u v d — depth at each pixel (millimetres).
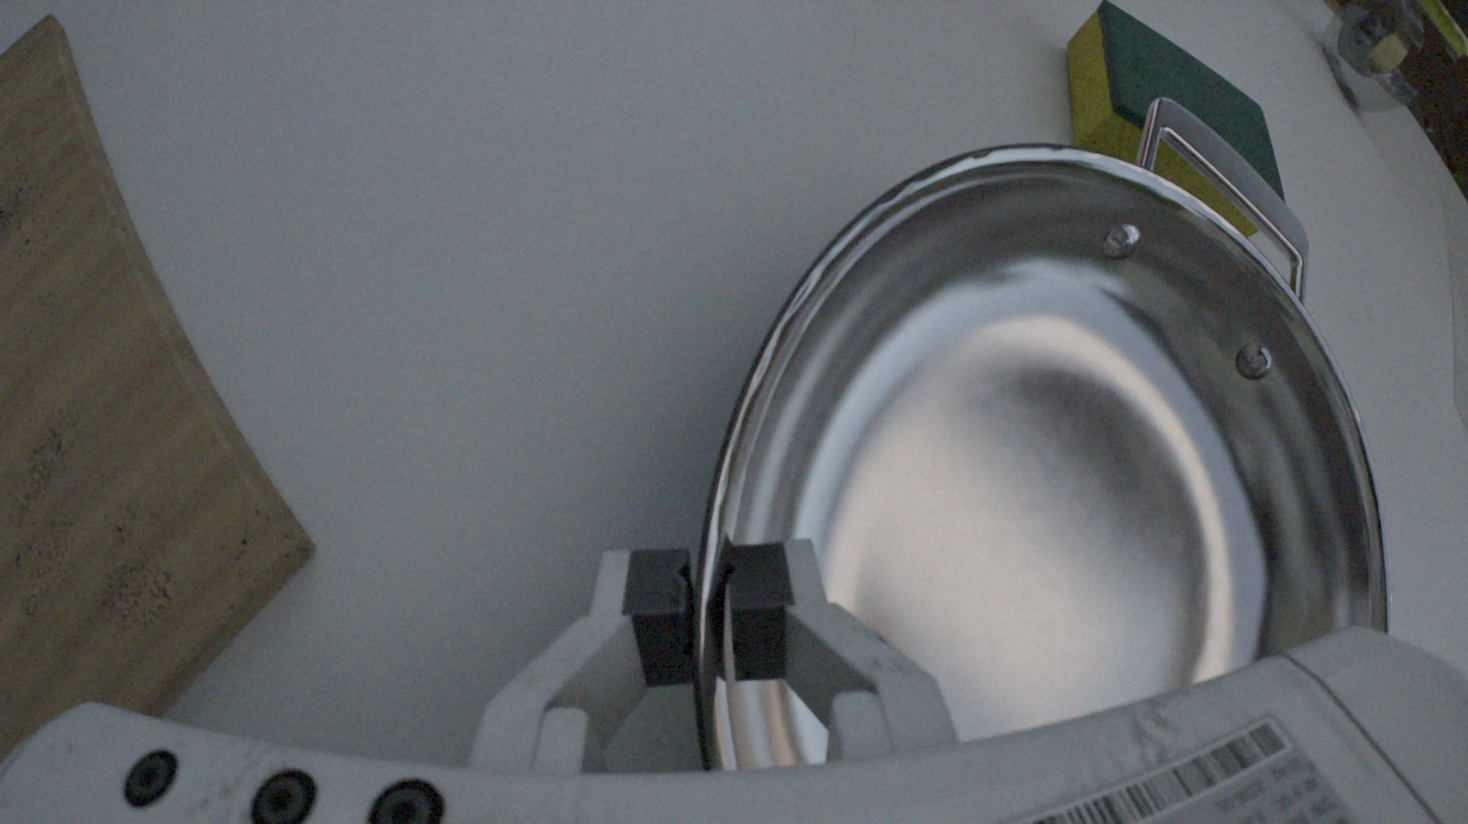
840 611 79
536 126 156
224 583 100
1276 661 51
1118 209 139
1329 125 283
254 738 103
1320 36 347
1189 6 269
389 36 156
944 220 130
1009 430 154
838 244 102
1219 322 152
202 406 108
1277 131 251
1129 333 164
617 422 139
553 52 164
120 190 127
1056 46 214
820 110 175
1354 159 281
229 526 103
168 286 124
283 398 125
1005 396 157
